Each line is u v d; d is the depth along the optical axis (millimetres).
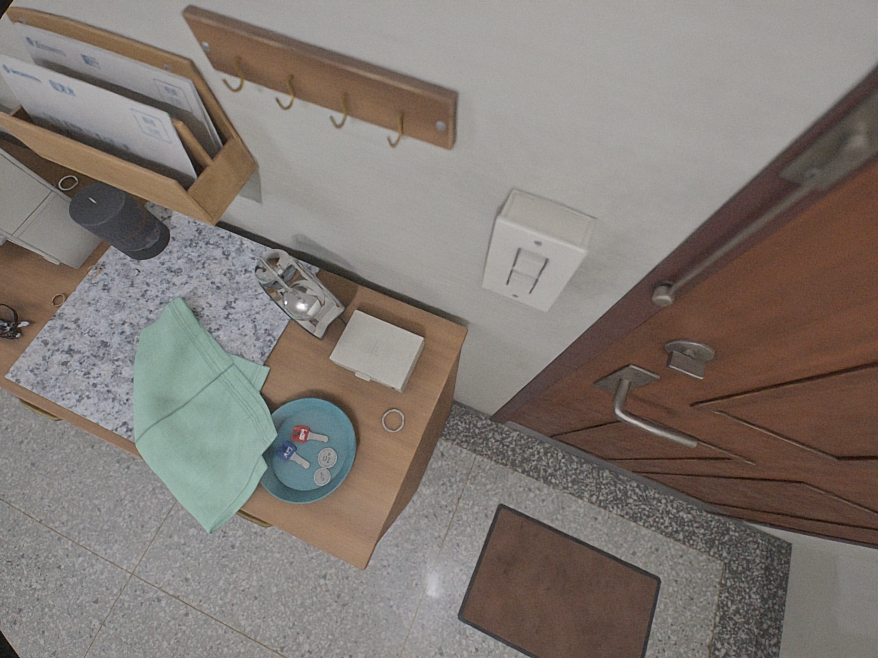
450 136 275
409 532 1393
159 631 1276
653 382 553
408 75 254
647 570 1370
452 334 596
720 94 194
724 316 351
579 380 676
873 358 321
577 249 294
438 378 573
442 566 1360
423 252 483
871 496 610
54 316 587
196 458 515
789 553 1314
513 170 298
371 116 287
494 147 285
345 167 384
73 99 364
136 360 544
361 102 278
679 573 1370
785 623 1235
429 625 1301
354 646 1276
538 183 300
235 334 584
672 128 219
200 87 348
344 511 511
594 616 1315
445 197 364
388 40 241
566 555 1375
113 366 564
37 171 679
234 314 595
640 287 357
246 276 617
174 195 379
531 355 664
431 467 1469
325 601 1316
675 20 175
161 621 1285
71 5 327
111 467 1440
